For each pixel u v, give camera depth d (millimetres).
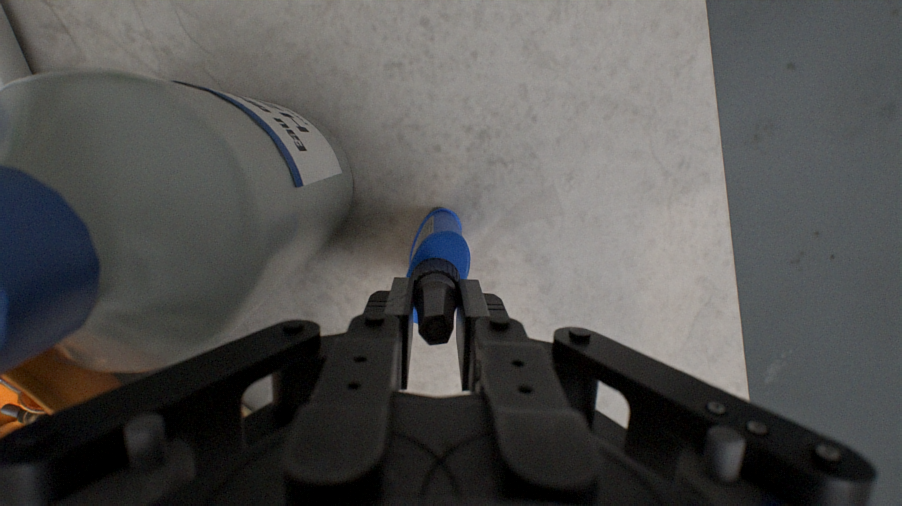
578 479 51
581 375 104
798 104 1090
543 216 232
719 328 248
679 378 90
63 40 209
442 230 171
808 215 1153
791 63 1068
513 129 222
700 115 222
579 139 223
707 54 215
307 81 215
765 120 1097
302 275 237
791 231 1162
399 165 225
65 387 158
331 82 216
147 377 84
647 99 220
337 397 70
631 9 210
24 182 73
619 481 63
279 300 240
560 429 60
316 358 104
